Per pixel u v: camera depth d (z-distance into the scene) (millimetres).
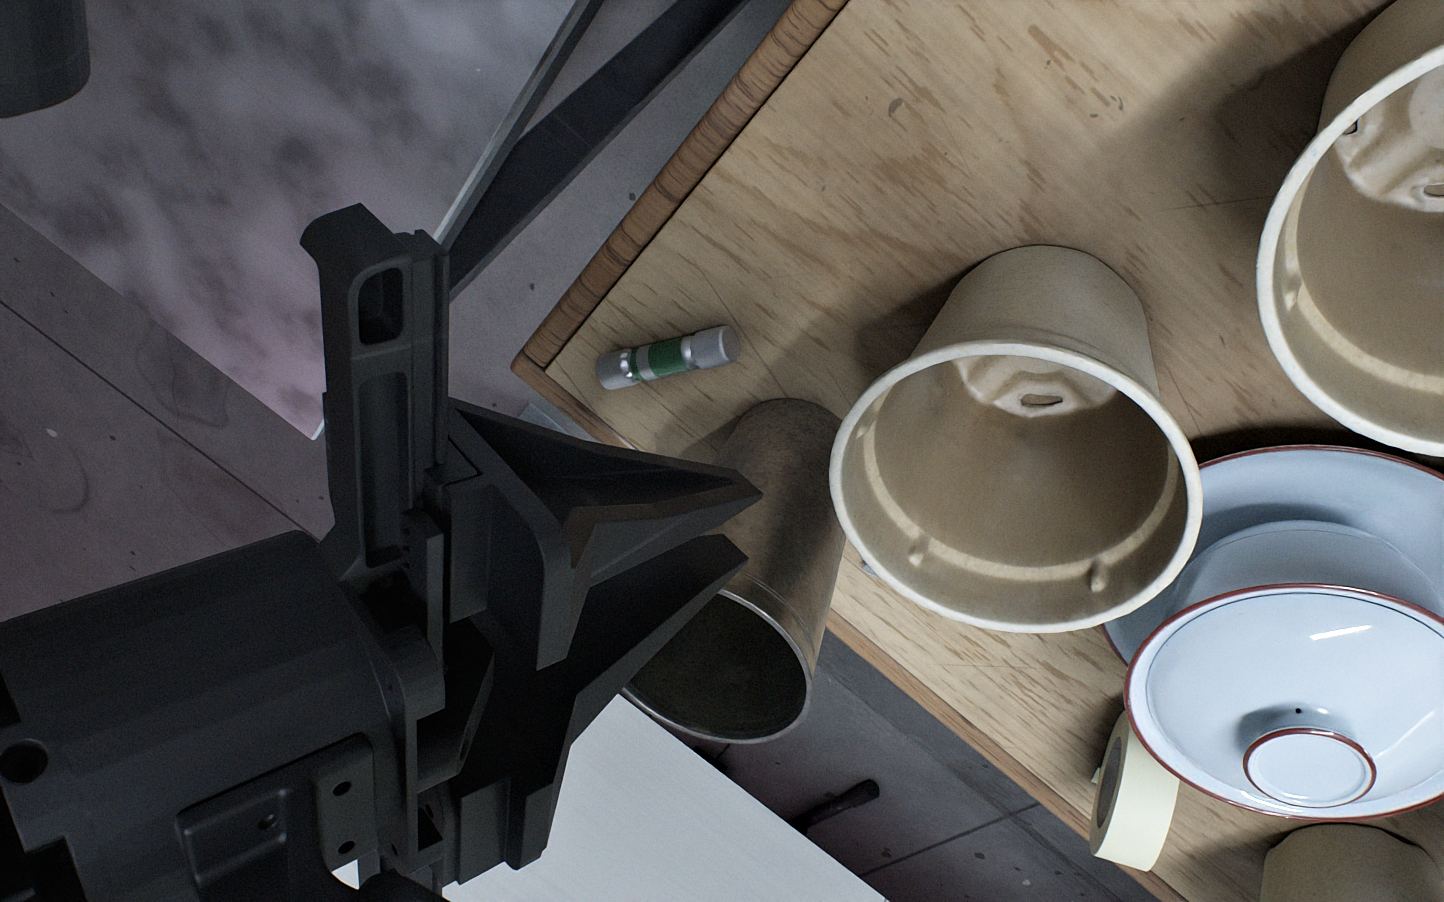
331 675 184
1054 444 361
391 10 407
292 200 477
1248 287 325
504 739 228
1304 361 248
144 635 176
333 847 191
